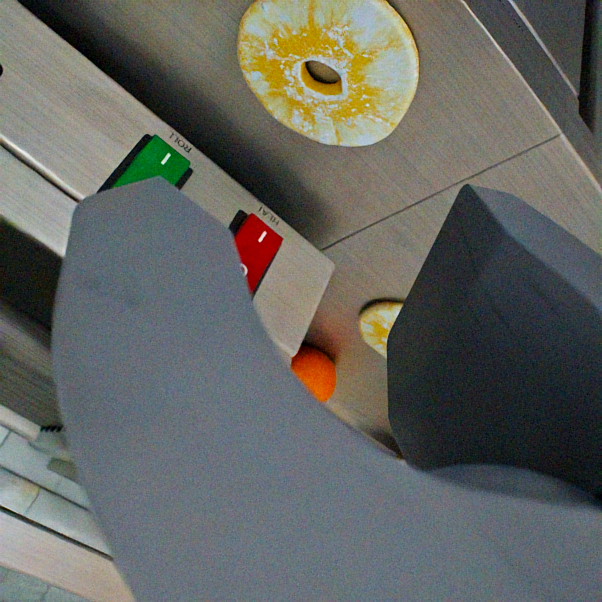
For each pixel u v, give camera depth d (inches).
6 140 7.65
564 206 8.45
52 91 8.25
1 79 7.76
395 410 5.40
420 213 10.02
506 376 3.75
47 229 7.71
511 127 7.62
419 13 6.68
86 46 9.45
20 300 13.71
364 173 9.70
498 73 6.97
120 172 8.66
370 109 8.03
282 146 9.91
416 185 9.44
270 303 10.10
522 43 7.22
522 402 3.59
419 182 9.35
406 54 7.01
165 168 8.91
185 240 2.81
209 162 9.93
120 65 9.58
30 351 8.71
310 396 2.05
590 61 11.58
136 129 9.10
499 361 3.80
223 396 1.99
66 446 13.15
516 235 3.50
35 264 10.80
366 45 7.07
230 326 2.28
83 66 8.69
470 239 4.10
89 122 8.56
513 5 9.07
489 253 3.74
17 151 7.74
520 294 3.49
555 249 3.45
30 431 19.42
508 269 3.55
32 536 6.80
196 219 3.00
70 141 8.29
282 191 11.06
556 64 9.69
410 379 5.06
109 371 2.01
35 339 8.77
